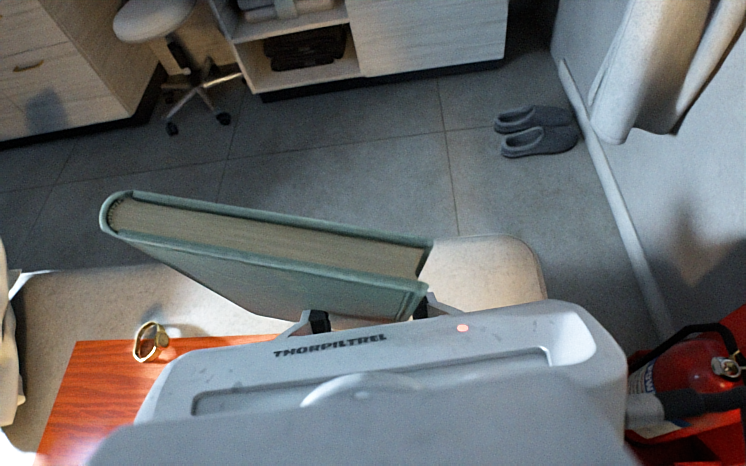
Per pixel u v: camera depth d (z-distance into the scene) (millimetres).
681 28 751
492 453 63
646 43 732
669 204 973
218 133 1861
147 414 163
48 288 734
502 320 186
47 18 1486
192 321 632
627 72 787
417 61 1631
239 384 174
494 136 1537
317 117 1785
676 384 673
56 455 557
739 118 722
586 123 1410
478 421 70
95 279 725
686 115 875
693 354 671
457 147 1542
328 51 1737
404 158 1564
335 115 1769
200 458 72
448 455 64
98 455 77
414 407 76
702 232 858
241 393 172
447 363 167
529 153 1442
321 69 1769
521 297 559
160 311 655
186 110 2008
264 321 608
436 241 639
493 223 1342
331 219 1477
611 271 1179
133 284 699
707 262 850
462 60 1621
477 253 607
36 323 690
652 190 1045
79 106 1839
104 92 1773
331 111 1788
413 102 1719
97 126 2035
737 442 753
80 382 611
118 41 1836
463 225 1360
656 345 1050
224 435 77
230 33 1583
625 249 1206
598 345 147
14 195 1933
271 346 199
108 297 692
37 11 1463
